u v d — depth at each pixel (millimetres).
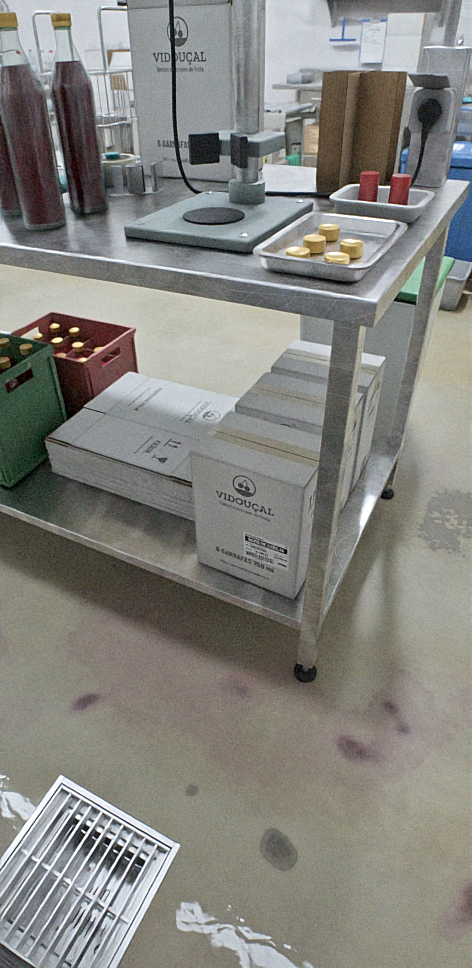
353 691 1218
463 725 1150
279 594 1178
